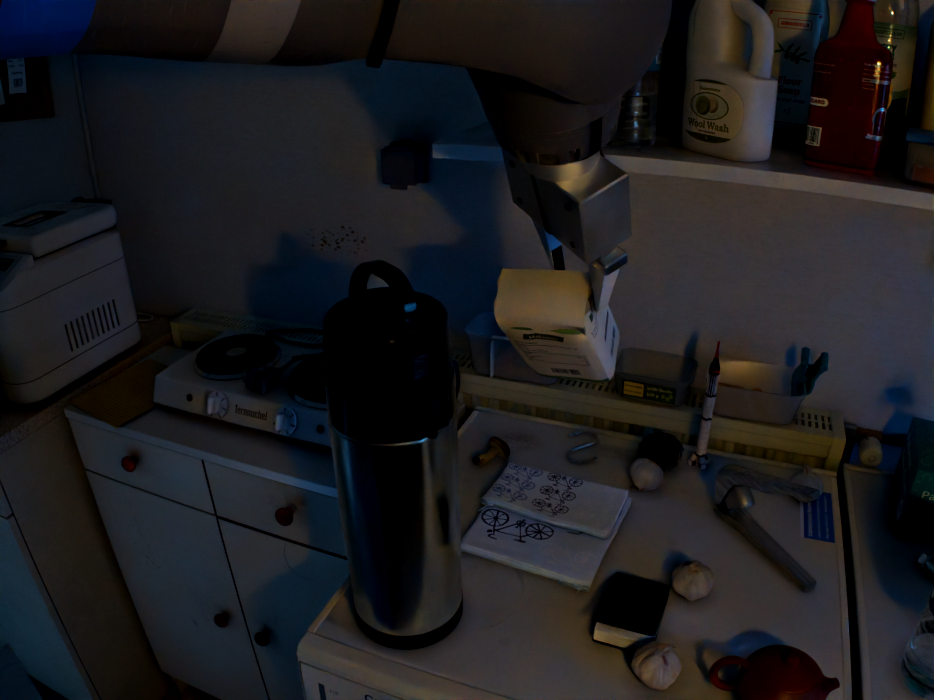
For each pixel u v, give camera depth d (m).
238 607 1.265
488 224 1.173
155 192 1.424
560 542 0.880
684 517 0.930
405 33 0.332
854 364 1.032
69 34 0.248
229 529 1.161
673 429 1.093
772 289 1.036
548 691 0.689
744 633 0.742
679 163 0.730
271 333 1.363
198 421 1.168
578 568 0.834
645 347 1.162
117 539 1.344
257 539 1.141
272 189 1.307
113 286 1.316
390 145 1.137
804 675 0.611
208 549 1.216
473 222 1.182
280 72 1.190
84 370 1.278
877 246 0.945
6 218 1.263
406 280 0.583
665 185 1.033
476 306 1.251
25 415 1.173
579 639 0.750
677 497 0.970
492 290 1.225
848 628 0.733
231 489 1.108
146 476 1.194
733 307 1.073
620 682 0.694
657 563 0.853
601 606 0.756
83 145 1.449
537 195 0.556
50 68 1.391
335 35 0.327
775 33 0.799
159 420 1.172
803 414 1.059
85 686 1.353
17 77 1.422
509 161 0.570
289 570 1.144
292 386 1.117
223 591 1.261
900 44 0.730
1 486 1.118
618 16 0.356
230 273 1.439
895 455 1.065
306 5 0.305
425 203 1.200
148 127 1.356
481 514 0.935
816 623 0.745
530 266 1.178
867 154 0.682
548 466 1.046
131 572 1.383
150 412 1.196
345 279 1.333
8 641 1.458
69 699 1.451
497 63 0.358
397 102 1.136
